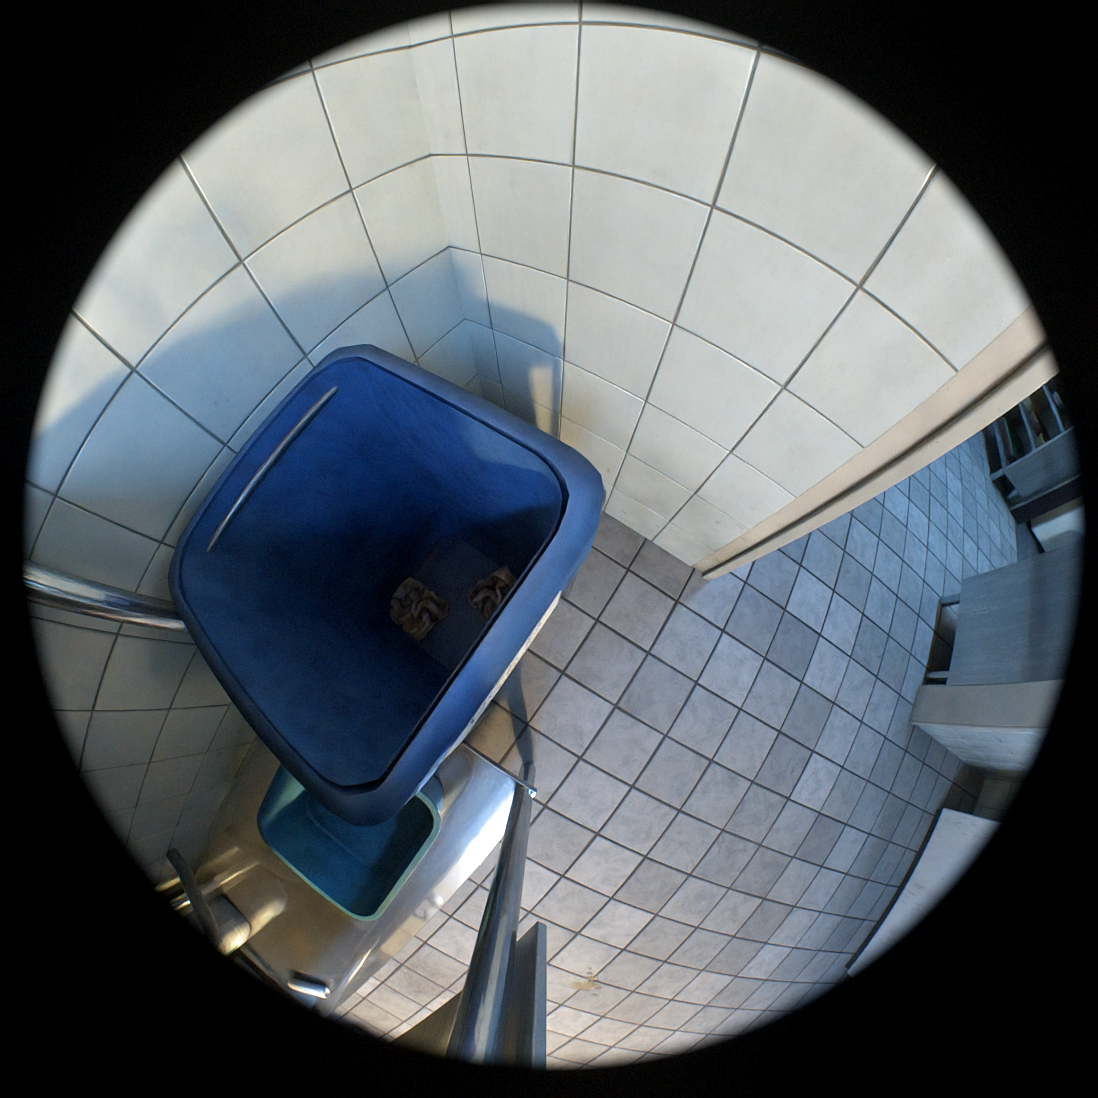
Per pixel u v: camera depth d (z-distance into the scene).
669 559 0.903
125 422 0.175
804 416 0.345
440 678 0.626
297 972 0.322
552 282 0.402
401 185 0.285
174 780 0.348
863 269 0.175
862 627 0.836
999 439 1.001
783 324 0.274
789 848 0.627
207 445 0.282
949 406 0.199
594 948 0.546
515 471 0.327
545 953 0.172
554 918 0.586
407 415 0.363
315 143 0.168
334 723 0.270
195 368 0.224
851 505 0.383
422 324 0.490
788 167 0.146
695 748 0.746
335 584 0.532
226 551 0.300
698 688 0.797
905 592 0.868
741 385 0.374
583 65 0.135
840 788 0.676
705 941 0.535
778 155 0.142
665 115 0.157
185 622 0.223
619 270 0.335
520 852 0.342
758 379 0.350
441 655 0.665
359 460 0.440
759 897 0.578
